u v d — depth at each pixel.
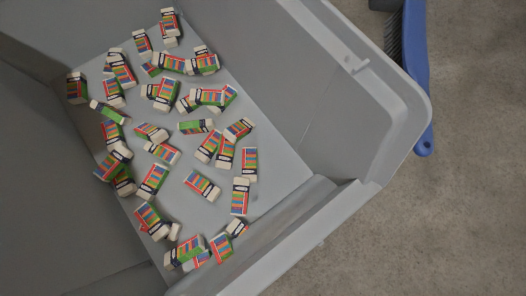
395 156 0.175
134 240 0.291
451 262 0.308
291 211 0.279
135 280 0.245
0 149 0.205
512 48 0.408
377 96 0.139
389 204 0.329
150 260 0.294
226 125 0.354
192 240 0.293
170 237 0.295
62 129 0.314
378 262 0.307
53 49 0.343
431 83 0.387
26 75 0.326
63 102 0.362
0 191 0.179
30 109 0.282
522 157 0.351
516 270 0.307
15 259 0.157
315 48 0.156
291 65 0.197
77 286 0.183
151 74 0.369
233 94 0.354
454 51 0.406
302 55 0.174
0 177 0.187
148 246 0.304
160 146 0.329
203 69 0.357
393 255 0.310
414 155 0.350
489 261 0.309
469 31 0.418
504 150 0.354
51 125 0.297
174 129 0.351
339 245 0.313
